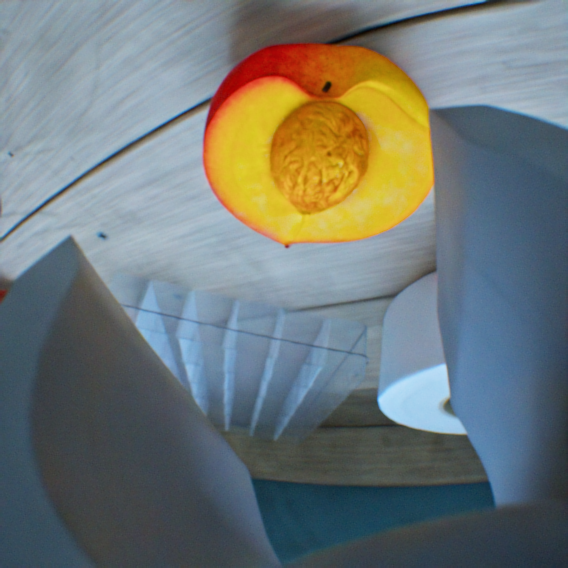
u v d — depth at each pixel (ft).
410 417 0.827
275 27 0.383
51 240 0.812
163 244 0.759
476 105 0.213
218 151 0.393
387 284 0.751
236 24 0.385
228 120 0.367
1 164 0.616
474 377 0.249
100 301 0.179
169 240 0.745
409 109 0.357
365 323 0.886
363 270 0.727
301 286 0.804
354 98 0.350
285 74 0.338
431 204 0.565
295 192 0.400
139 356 0.202
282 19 0.374
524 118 0.175
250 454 1.806
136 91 0.475
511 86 0.377
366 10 0.348
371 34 0.376
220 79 0.450
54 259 0.200
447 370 0.324
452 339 0.283
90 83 0.465
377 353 1.005
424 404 0.751
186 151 0.557
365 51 0.347
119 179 0.624
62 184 0.649
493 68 0.366
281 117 0.366
